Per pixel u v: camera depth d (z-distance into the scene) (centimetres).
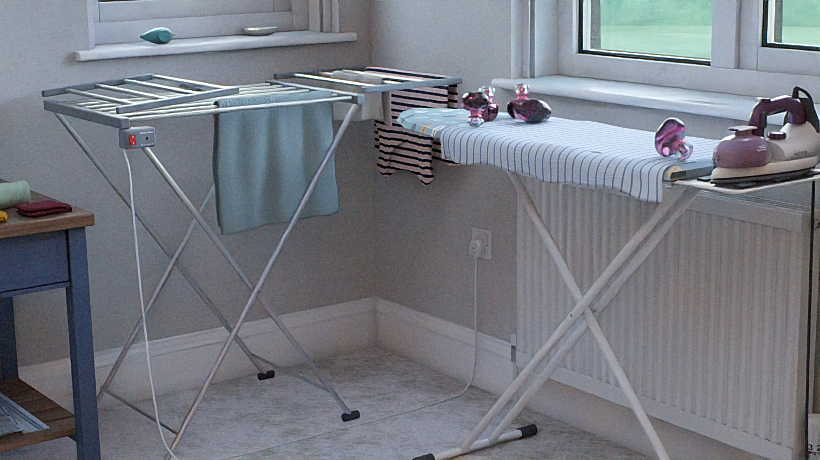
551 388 402.8
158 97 359.5
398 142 430.8
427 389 430.3
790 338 320.0
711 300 337.9
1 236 326.4
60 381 408.7
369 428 398.0
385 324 467.8
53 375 407.1
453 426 398.5
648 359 358.2
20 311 399.9
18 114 390.1
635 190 291.3
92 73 401.0
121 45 414.0
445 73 425.5
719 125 340.7
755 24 352.1
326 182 392.6
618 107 367.8
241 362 444.0
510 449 380.5
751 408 332.4
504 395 357.7
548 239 342.9
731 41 356.7
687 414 349.6
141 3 427.2
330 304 462.7
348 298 466.6
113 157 409.0
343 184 458.0
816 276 318.6
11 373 393.1
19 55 387.6
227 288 438.7
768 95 349.5
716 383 341.0
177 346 430.1
